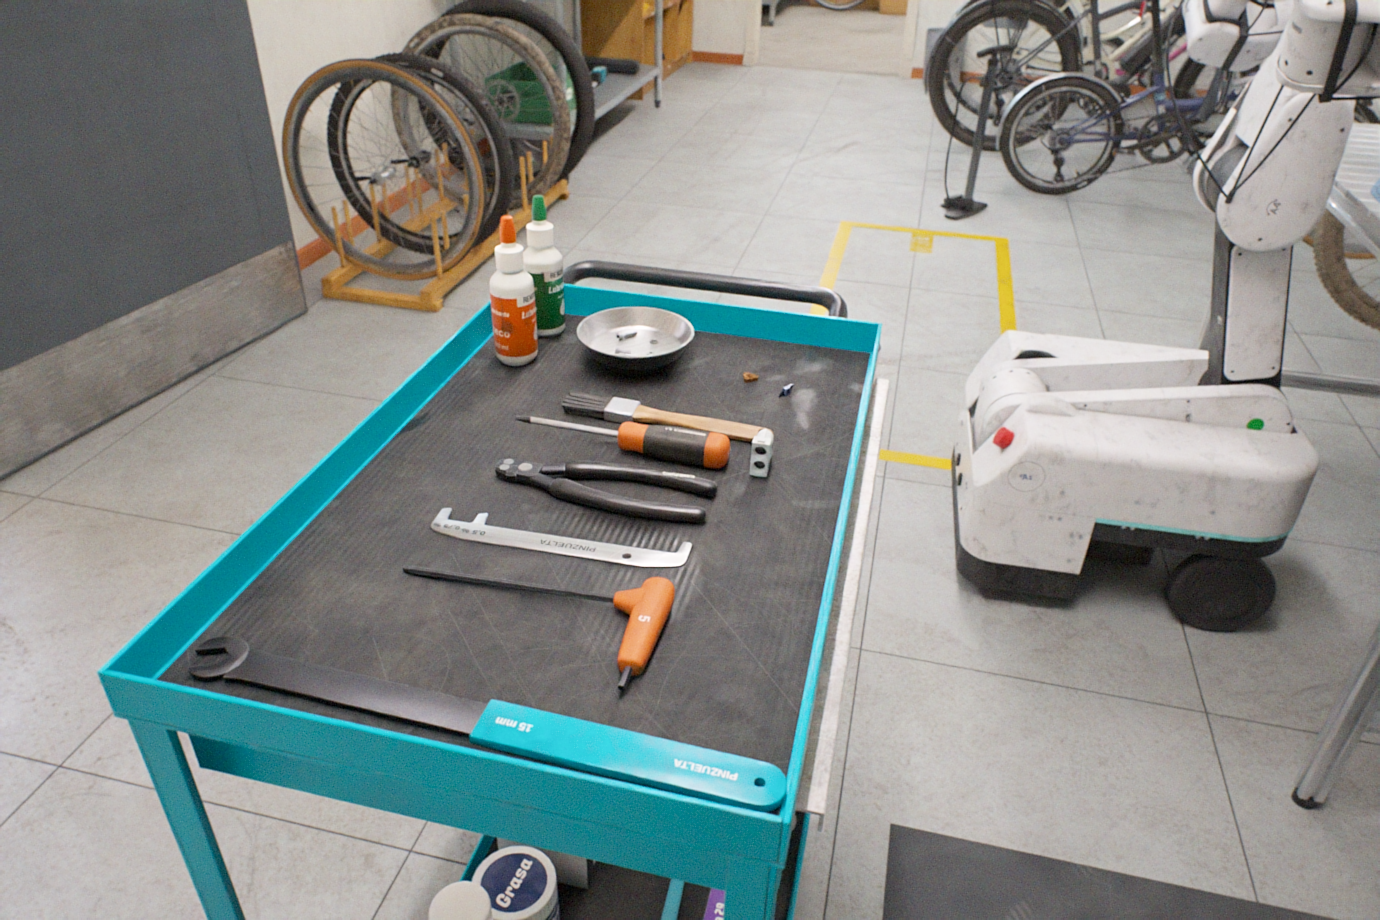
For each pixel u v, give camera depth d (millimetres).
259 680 620
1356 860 1485
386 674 635
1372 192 1669
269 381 2658
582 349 1043
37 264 2183
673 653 659
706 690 631
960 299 3279
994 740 1664
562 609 693
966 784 1584
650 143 4825
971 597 1979
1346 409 2702
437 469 840
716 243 3663
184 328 2599
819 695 645
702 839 532
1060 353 2077
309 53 3206
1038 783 1590
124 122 2305
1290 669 1830
